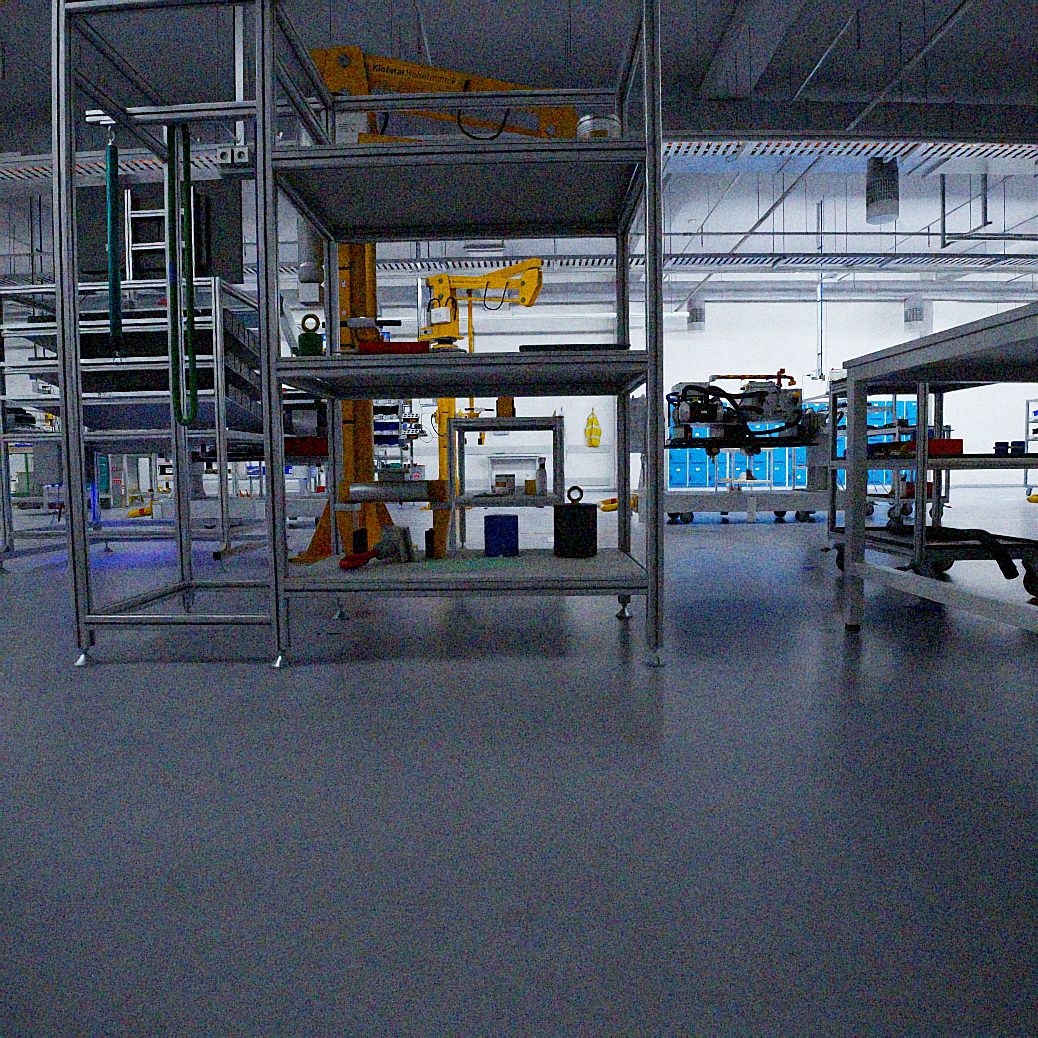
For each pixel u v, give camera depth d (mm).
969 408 13463
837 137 5238
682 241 11536
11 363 3421
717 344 13484
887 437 13052
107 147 2216
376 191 1924
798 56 6183
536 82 6642
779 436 6372
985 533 2386
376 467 8557
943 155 5636
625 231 2178
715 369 13517
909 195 9464
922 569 2450
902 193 9397
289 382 1805
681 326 13475
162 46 5865
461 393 2246
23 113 6853
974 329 1437
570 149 1655
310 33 5779
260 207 1670
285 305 8488
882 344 13416
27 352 13767
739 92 6317
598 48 6084
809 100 6378
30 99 6595
